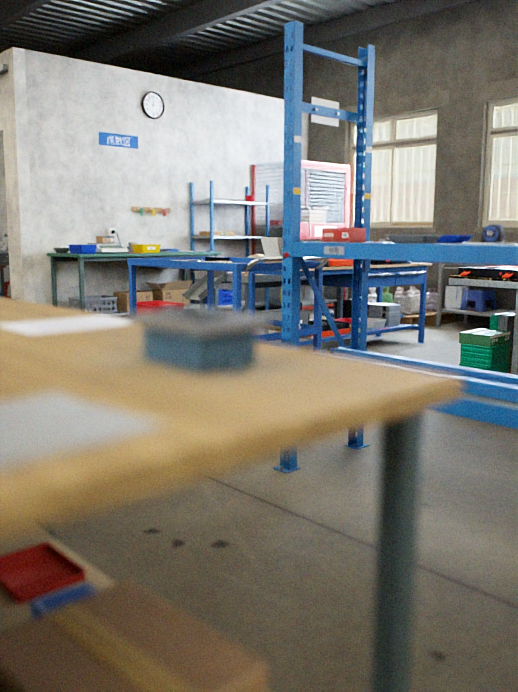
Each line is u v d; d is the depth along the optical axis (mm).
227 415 681
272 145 8884
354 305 3063
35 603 1261
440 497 2538
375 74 8381
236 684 846
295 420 664
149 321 931
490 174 7515
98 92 7087
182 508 2425
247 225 8705
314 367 933
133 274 3590
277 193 9053
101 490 517
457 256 2129
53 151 6829
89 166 7124
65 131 6890
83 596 1288
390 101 8255
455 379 863
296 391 788
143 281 7769
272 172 8423
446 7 7497
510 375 2352
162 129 7688
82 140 7032
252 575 1946
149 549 2104
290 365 946
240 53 9990
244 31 9264
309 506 2450
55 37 9466
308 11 8348
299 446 670
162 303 4236
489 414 2105
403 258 2280
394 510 895
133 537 2187
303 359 993
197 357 885
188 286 7640
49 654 901
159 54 10381
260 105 8655
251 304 5385
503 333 4183
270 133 8833
